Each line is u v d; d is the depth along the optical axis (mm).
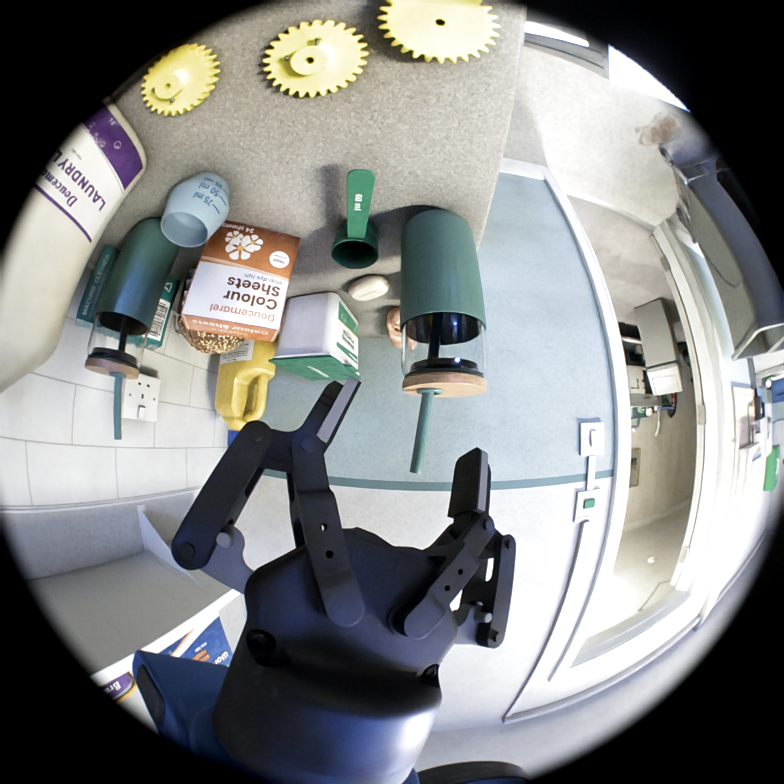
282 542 560
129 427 303
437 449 559
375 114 109
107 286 129
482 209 207
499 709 346
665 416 2087
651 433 2101
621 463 472
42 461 98
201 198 131
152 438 362
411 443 567
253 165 144
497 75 58
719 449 406
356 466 573
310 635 50
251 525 576
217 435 578
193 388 492
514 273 604
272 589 55
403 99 94
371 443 577
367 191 165
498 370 570
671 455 1977
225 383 486
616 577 1163
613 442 500
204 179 126
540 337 569
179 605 193
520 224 629
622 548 1573
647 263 961
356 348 494
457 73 65
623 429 485
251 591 53
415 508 542
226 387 482
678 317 1360
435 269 192
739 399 357
